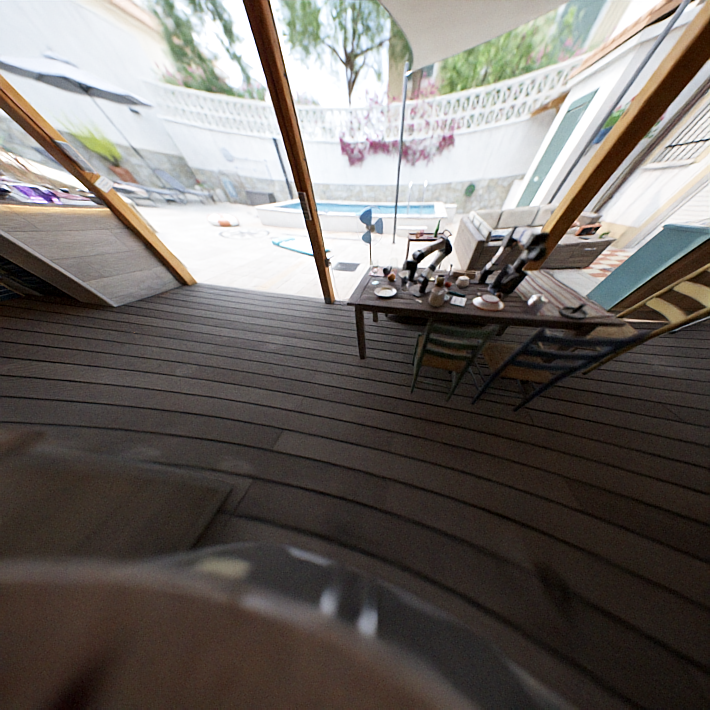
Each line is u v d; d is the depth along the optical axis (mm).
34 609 414
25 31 8613
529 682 807
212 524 1125
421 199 8622
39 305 2725
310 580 584
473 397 1662
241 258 4426
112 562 828
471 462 1296
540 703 574
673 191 3803
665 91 1431
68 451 1464
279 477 1248
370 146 7874
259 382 1806
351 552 1020
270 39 1546
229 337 2314
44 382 1879
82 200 2688
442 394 1685
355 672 338
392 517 1101
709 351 2080
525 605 952
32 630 401
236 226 6717
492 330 987
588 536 1107
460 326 2455
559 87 6757
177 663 358
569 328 1326
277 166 9104
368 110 7521
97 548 781
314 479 1230
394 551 1020
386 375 1852
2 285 2765
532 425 1497
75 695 360
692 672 931
